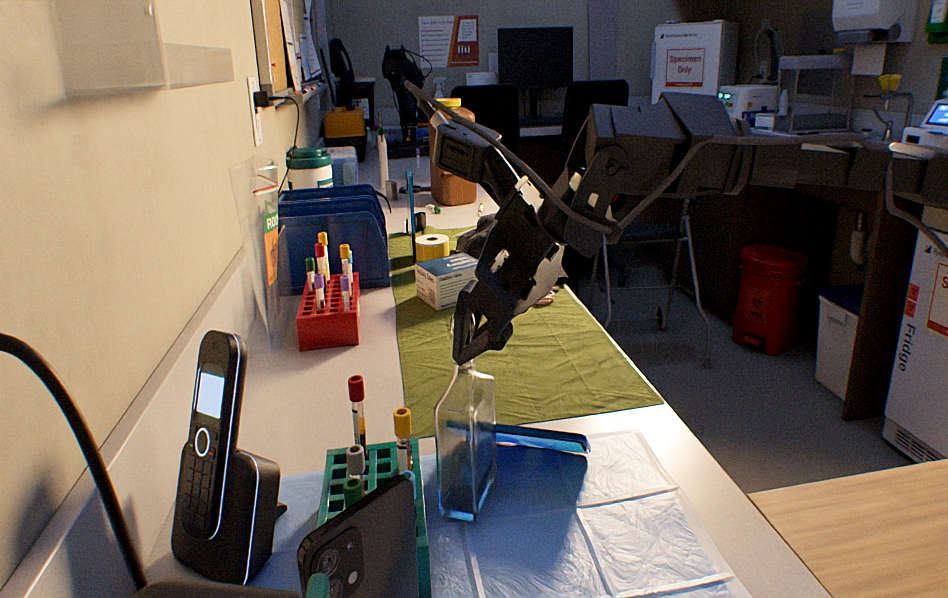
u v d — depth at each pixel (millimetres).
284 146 1618
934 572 606
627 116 428
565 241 472
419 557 475
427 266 1089
